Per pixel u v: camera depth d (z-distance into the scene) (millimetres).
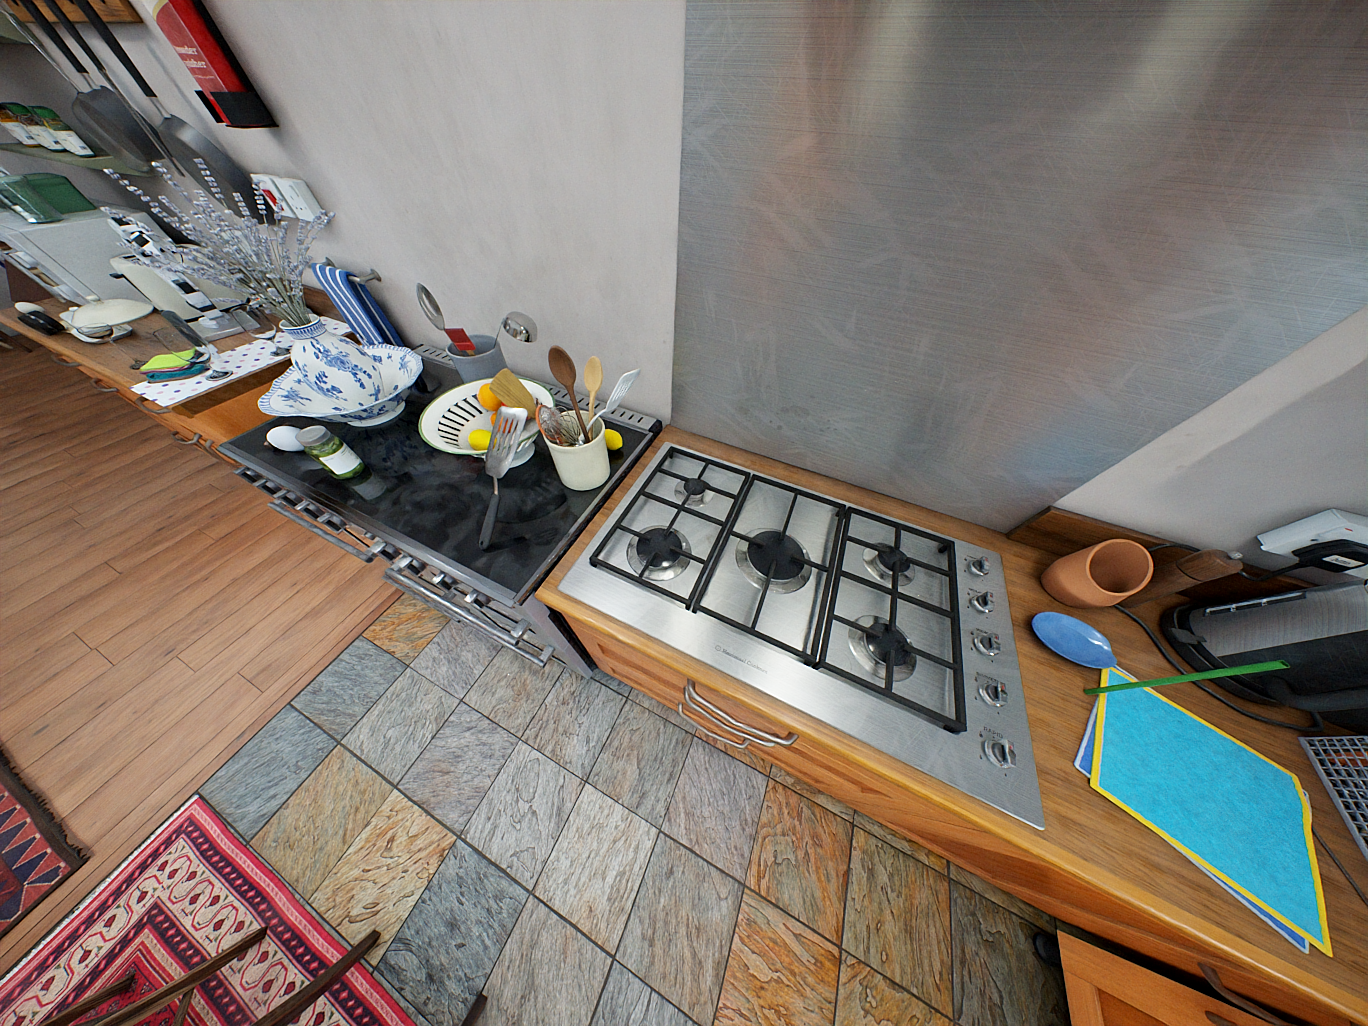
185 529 1774
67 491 1905
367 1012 880
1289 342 423
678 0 436
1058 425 588
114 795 1127
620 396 676
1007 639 625
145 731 1237
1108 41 339
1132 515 643
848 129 450
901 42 388
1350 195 343
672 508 821
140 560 1657
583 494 791
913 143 436
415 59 605
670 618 630
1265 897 429
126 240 1023
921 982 940
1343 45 298
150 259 1101
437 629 1495
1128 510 640
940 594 701
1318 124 326
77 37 812
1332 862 454
